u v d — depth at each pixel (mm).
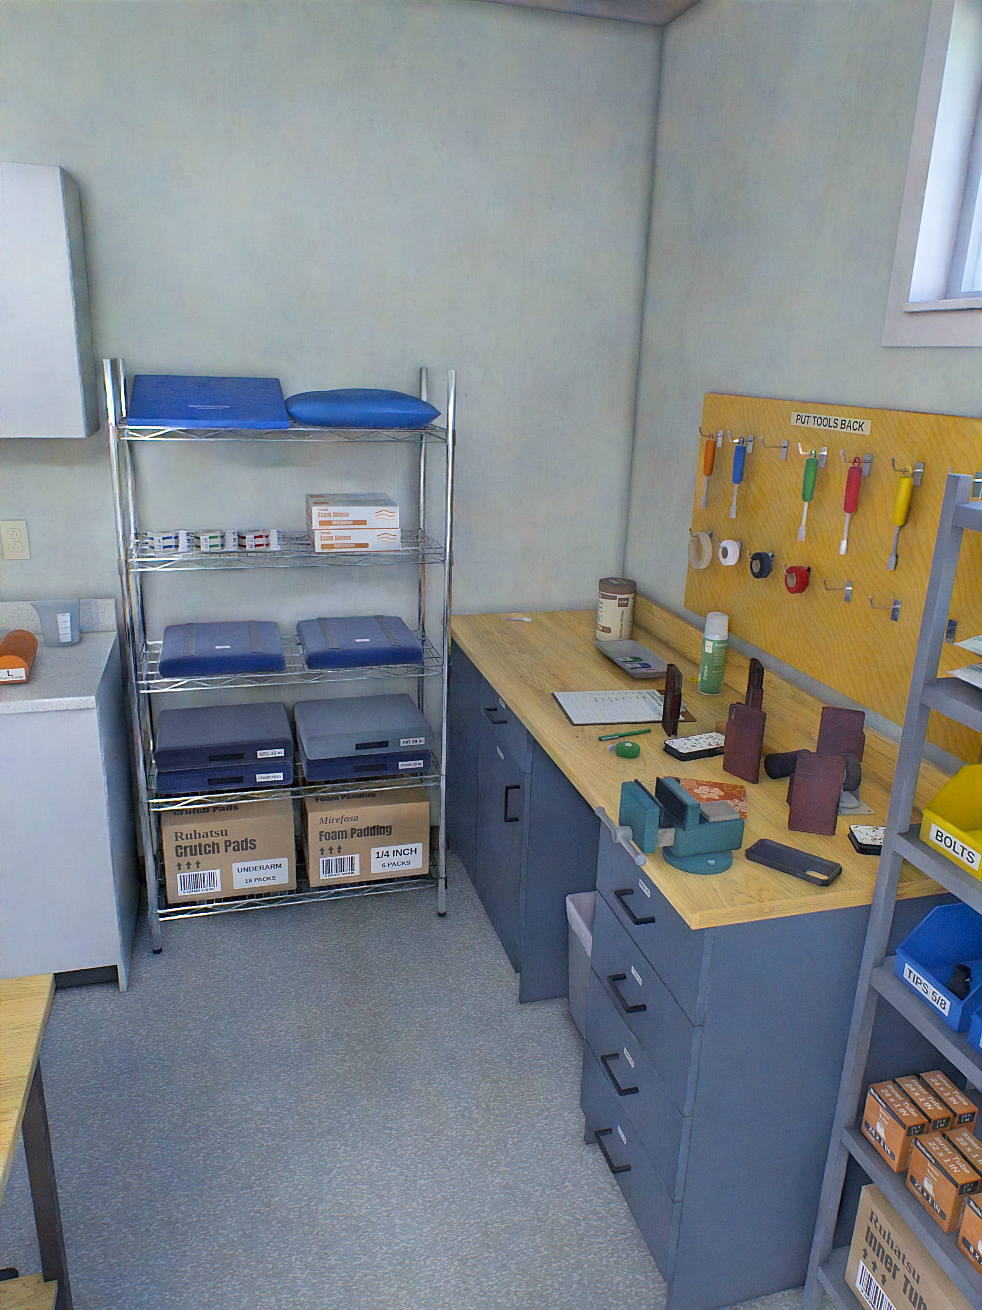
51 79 2454
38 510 2752
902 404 1926
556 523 3206
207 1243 1910
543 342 3010
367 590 3094
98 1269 1848
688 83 2701
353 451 2948
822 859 1652
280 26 2558
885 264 1953
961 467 1763
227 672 2624
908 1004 1479
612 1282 1858
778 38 2272
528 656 2767
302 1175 2075
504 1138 2192
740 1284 1811
